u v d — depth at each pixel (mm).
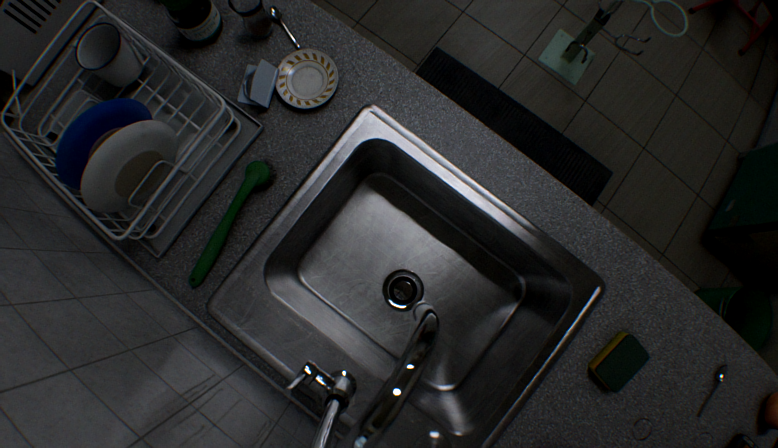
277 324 638
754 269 1392
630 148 1580
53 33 689
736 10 1639
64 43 728
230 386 533
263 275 644
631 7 1633
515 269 808
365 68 674
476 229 754
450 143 663
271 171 644
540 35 1620
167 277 646
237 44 679
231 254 649
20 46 636
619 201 1561
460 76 1599
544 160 1571
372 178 831
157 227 650
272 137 665
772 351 1235
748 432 618
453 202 707
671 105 1595
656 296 641
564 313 640
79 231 597
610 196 1564
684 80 1607
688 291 641
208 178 657
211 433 415
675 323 637
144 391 396
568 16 1628
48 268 449
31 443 239
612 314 639
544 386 630
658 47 1617
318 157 662
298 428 558
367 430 278
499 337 789
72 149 482
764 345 1292
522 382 629
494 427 623
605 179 1566
